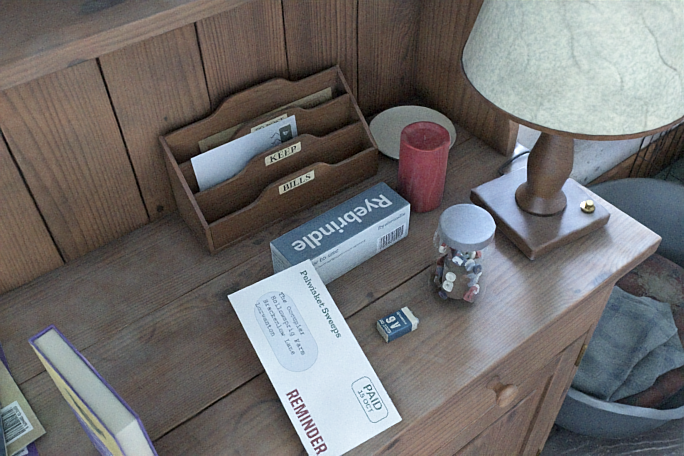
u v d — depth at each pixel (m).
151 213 0.948
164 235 0.940
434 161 0.891
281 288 0.789
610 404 1.405
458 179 1.008
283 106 0.951
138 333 0.824
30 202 0.817
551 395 1.177
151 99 0.838
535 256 0.882
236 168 0.916
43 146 0.784
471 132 1.082
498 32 0.700
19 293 0.873
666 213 1.919
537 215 0.911
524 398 1.102
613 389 1.570
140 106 0.834
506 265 0.886
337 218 0.866
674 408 1.652
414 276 0.882
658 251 1.984
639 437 1.620
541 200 0.903
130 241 0.934
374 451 0.709
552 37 0.651
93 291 0.872
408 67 1.111
